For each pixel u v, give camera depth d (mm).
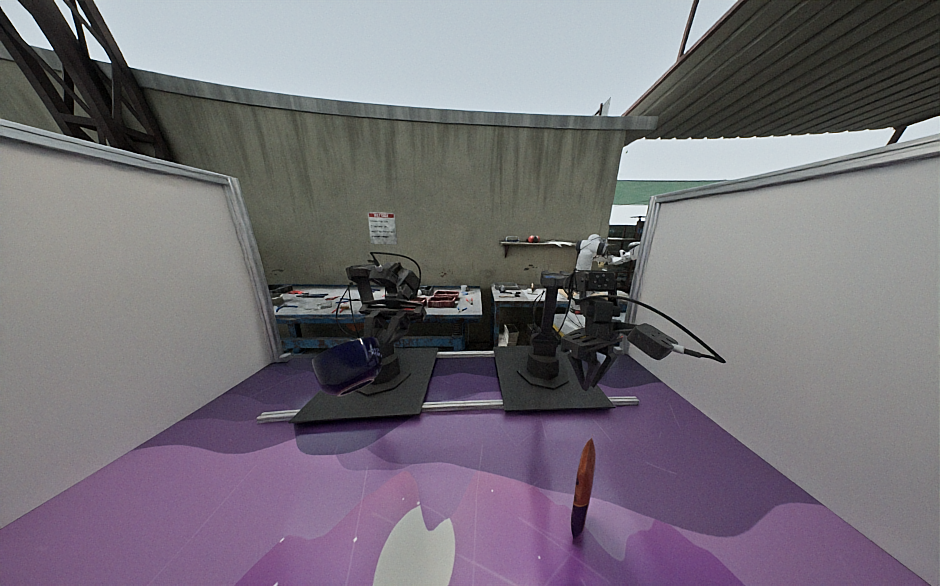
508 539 428
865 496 490
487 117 2188
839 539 486
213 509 485
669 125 3032
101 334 562
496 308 2017
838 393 501
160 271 637
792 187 556
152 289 625
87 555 453
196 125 2128
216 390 762
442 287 2560
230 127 2137
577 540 432
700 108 2733
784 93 2610
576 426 662
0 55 2004
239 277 816
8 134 476
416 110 2144
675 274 822
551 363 803
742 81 2387
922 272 430
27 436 509
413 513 460
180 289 672
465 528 440
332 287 2457
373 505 473
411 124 2187
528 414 699
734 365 653
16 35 1778
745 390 633
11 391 492
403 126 2188
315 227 2380
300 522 454
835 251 499
